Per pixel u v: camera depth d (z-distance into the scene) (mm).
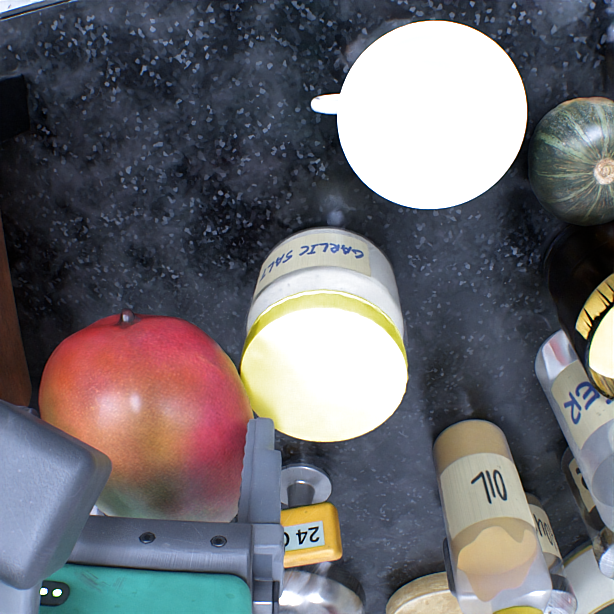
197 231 369
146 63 316
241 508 187
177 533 156
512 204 351
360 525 510
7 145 342
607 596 462
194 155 344
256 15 301
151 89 324
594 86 311
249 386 299
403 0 294
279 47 310
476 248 368
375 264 336
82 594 130
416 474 473
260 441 225
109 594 131
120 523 157
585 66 305
